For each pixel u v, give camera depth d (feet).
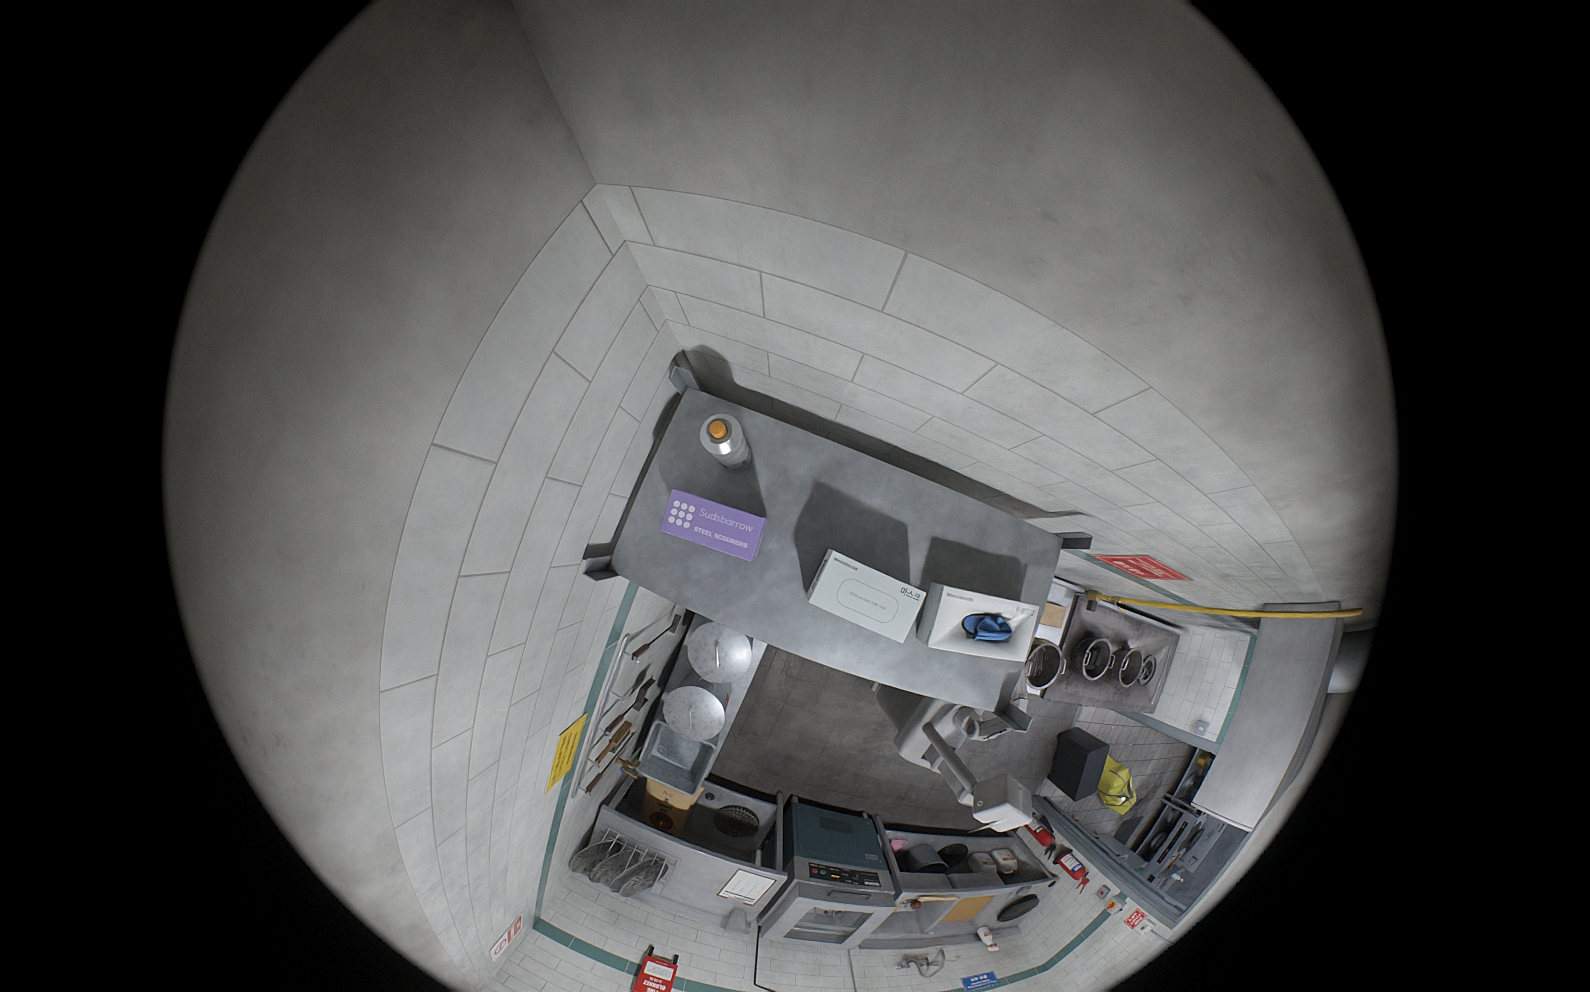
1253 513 0.881
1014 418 1.484
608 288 1.375
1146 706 4.332
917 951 2.872
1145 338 0.704
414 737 0.793
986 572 2.208
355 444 0.549
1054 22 0.188
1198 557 1.660
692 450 2.386
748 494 2.327
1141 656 4.268
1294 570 0.817
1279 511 0.705
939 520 2.282
